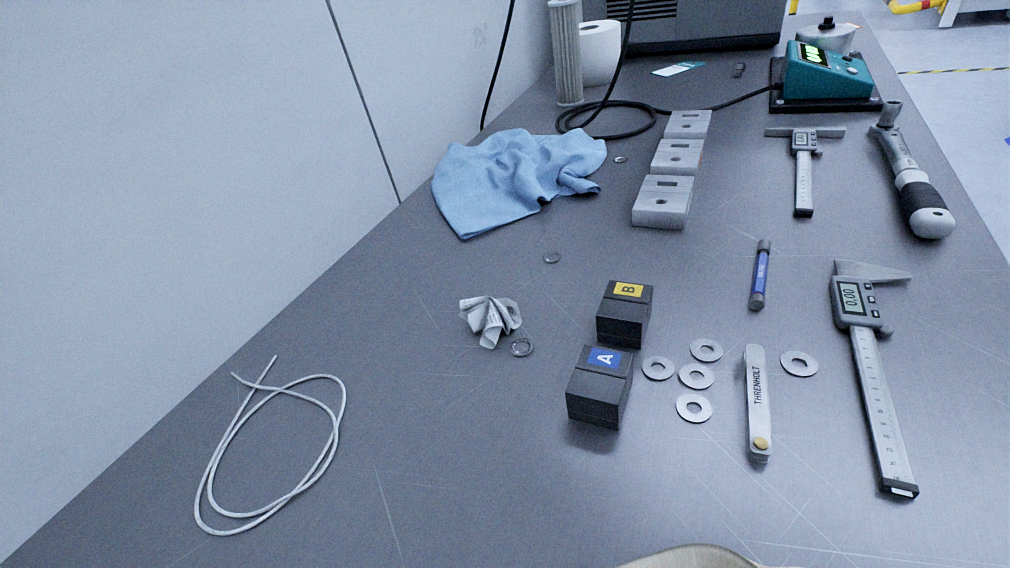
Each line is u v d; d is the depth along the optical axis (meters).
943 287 0.392
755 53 0.978
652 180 0.572
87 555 0.329
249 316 0.546
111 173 0.404
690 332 0.399
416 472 0.337
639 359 0.385
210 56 0.464
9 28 0.336
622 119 0.809
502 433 0.351
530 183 0.609
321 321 0.497
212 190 0.485
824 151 0.605
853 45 0.915
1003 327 0.351
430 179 0.743
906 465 0.278
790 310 0.400
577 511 0.296
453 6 0.829
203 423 0.409
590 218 0.571
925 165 0.541
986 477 0.273
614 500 0.298
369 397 0.401
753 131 0.687
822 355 0.359
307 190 0.596
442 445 0.351
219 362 0.519
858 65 0.727
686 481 0.300
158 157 0.435
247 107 0.507
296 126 0.567
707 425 0.328
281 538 0.315
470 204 0.640
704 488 0.295
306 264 0.611
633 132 0.742
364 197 0.692
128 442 0.446
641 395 0.357
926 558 0.247
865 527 0.263
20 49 0.342
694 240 0.501
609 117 0.827
